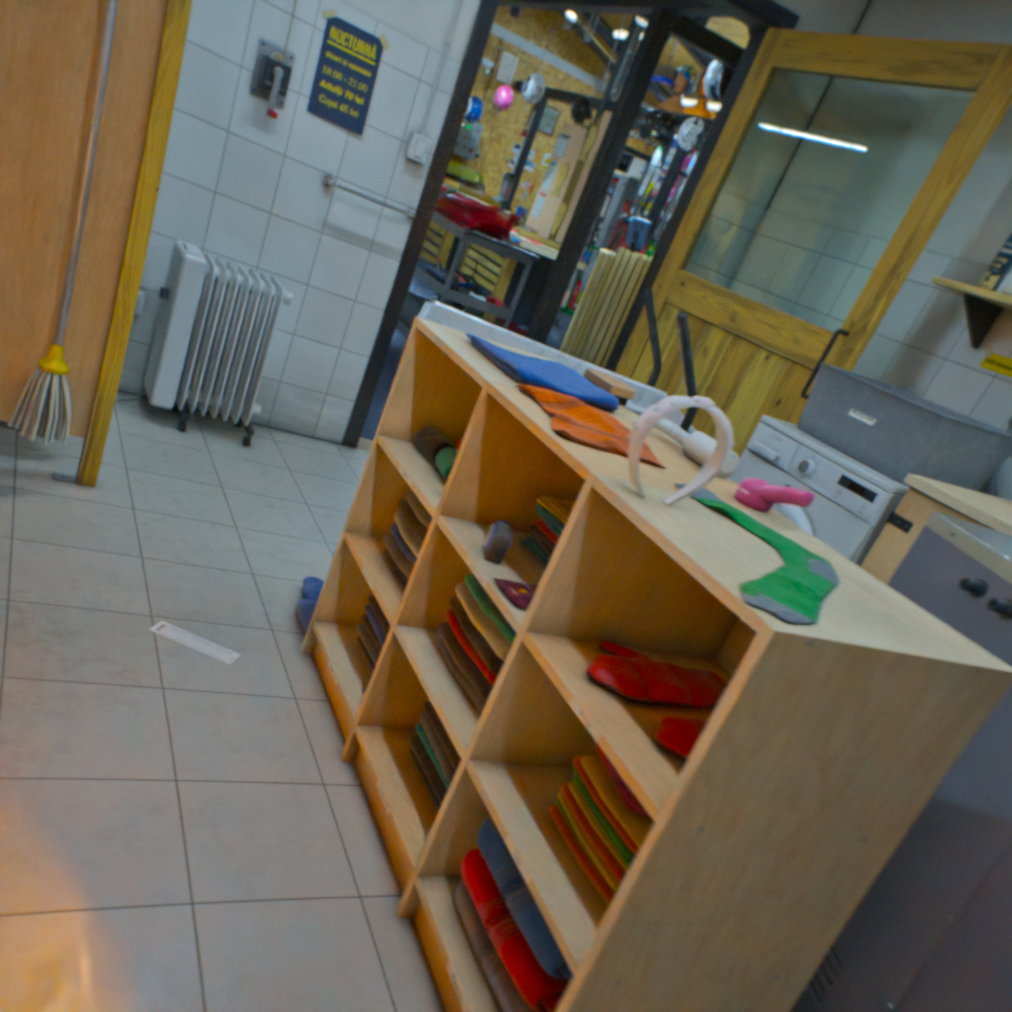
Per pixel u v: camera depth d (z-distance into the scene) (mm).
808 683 1117
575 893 1386
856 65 3528
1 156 2384
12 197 2429
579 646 1519
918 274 3546
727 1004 1403
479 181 12139
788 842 1263
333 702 2240
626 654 1509
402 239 3747
